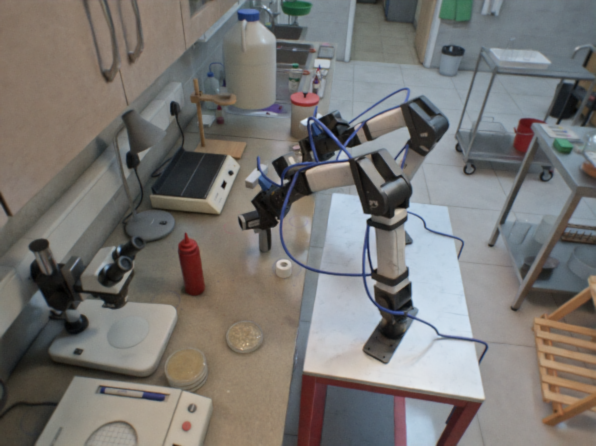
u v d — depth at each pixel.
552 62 3.107
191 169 1.563
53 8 0.540
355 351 1.017
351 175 0.908
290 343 1.072
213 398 0.950
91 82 0.638
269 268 1.275
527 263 2.346
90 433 0.821
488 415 1.883
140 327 1.048
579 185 1.805
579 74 2.923
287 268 1.229
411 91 4.823
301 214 1.488
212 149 1.792
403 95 4.722
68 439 0.810
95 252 1.293
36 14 0.511
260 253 1.324
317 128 1.402
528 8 4.939
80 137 0.624
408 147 1.160
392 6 7.123
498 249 2.758
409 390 0.955
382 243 0.927
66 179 1.116
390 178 0.882
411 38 6.506
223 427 0.901
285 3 3.862
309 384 1.003
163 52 0.884
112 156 1.260
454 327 1.084
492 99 4.736
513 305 2.338
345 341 1.038
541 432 1.834
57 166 0.579
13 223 0.942
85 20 0.608
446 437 1.069
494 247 2.772
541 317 2.204
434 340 1.051
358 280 1.199
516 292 2.469
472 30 5.148
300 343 2.136
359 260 1.263
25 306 1.007
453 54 5.054
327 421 1.579
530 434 1.825
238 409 0.933
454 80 5.156
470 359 1.012
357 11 7.737
